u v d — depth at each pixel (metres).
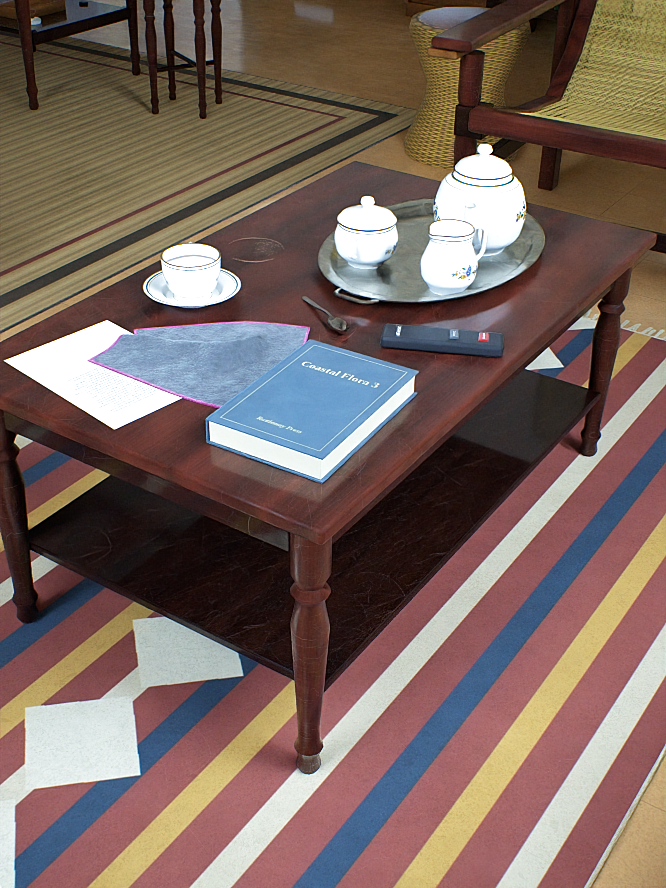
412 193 2.090
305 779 1.521
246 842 1.437
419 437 1.415
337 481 1.334
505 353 1.596
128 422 1.432
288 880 1.392
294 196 2.069
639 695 1.658
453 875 1.402
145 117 3.802
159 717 1.608
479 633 1.761
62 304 2.673
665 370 2.449
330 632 1.551
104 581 1.636
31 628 1.754
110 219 3.081
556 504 2.042
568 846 1.439
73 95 3.991
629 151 2.465
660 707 1.639
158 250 2.919
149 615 1.783
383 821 1.467
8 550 1.684
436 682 1.673
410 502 1.800
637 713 1.628
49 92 4.016
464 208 1.718
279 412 1.393
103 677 1.670
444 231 1.739
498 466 1.886
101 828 1.450
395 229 1.794
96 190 3.254
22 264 2.837
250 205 3.177
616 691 1.664
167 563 1.666
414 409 1.469
